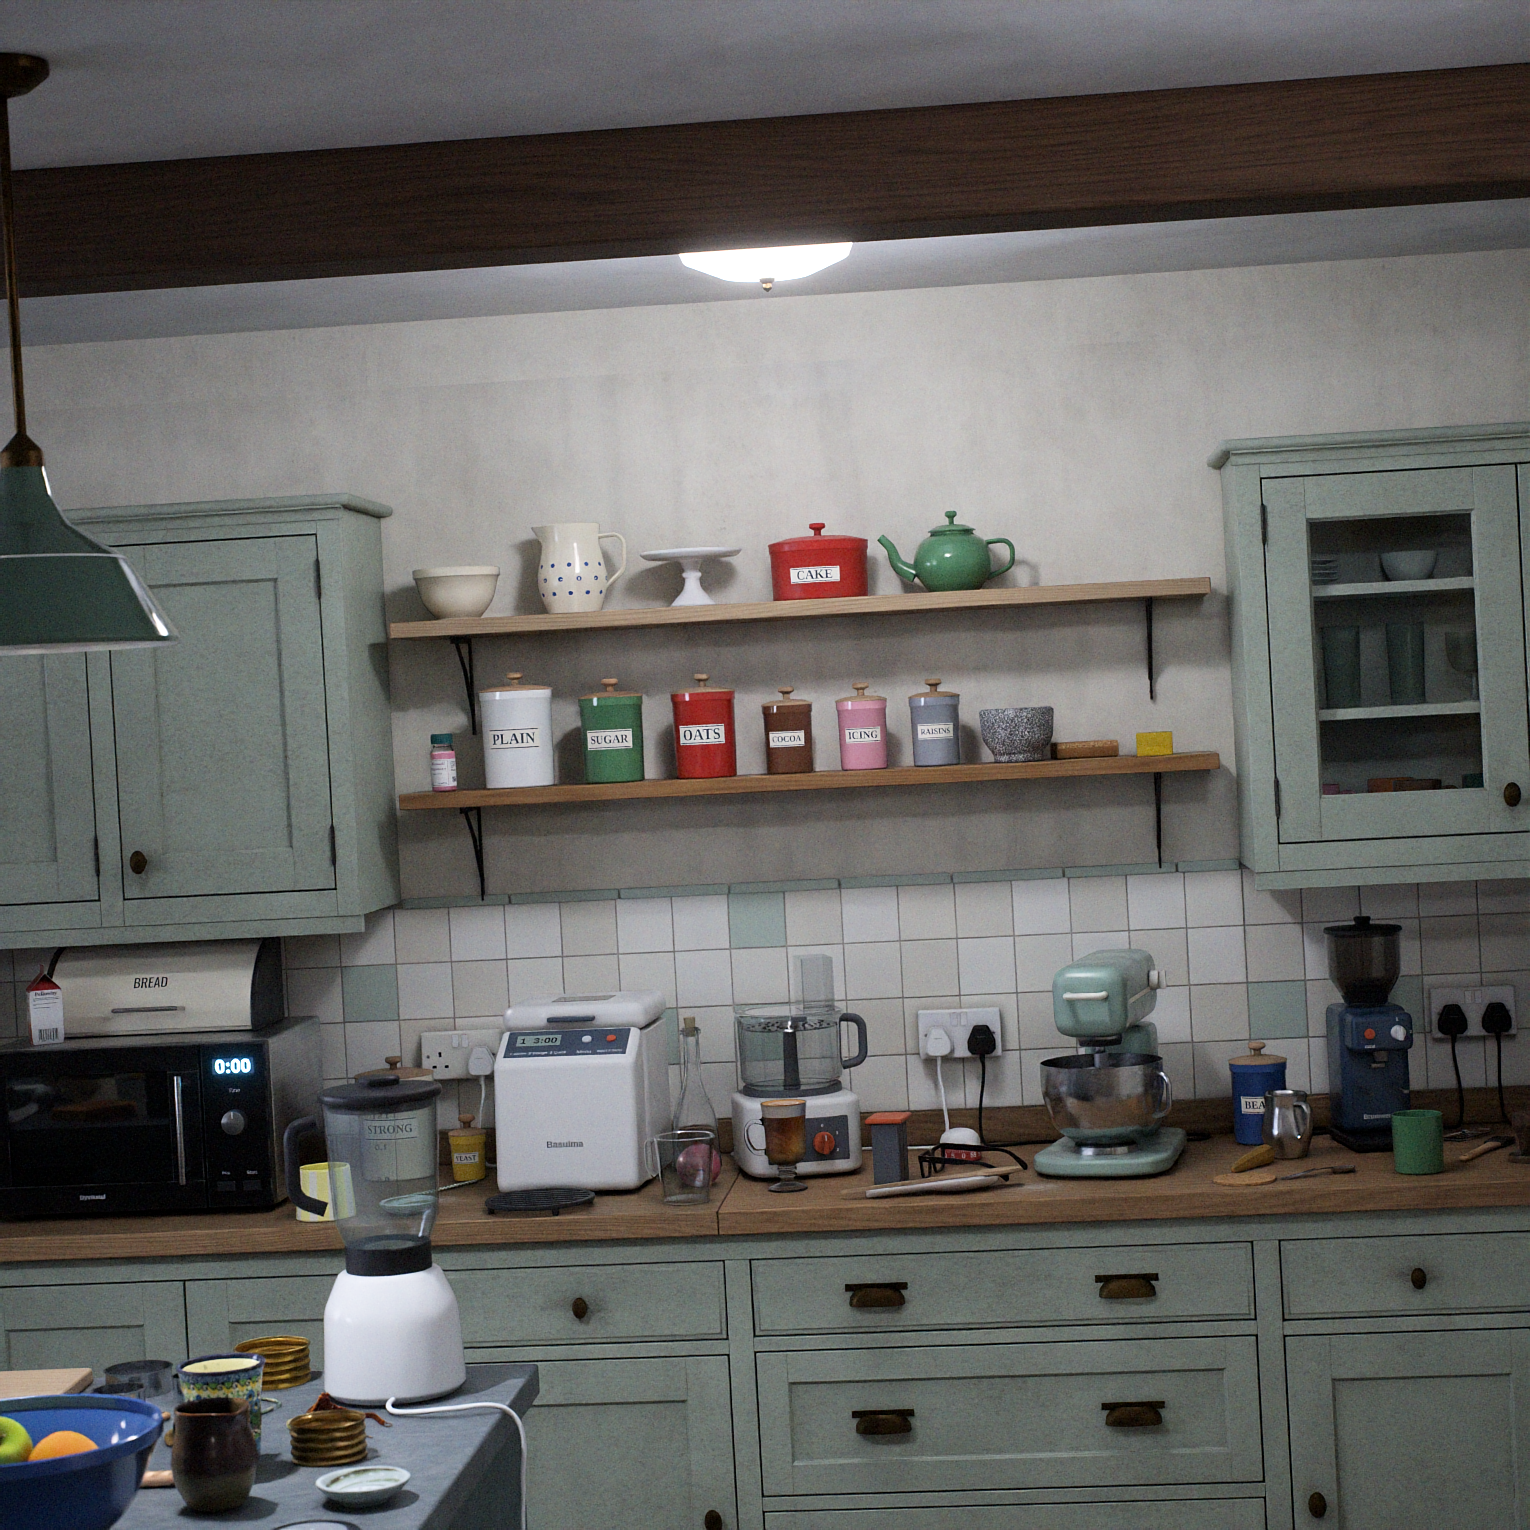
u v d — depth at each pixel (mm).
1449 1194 4569
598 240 3675
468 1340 4739
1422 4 3226
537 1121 4881
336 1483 3043
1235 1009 5197
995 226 3711
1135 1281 4630
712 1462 4709
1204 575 5195
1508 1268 4594
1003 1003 5232
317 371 5324
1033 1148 5139
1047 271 5100
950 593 5014
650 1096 4976
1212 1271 4634
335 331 5320
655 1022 5101
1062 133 3618
